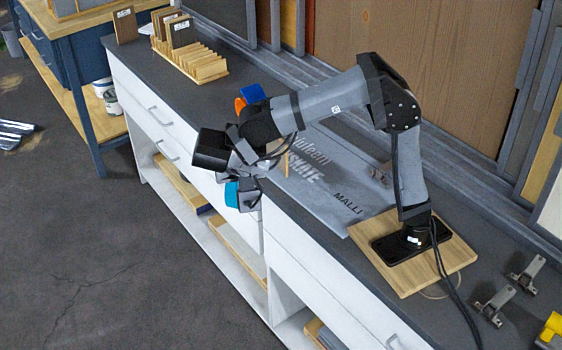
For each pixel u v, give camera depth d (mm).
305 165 1307
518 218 1092
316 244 1161
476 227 1116
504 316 923
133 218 2381
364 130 1389
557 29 853
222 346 1836
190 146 1619
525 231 1056
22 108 3237
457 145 1314
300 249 1245
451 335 899
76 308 1971
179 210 2261
